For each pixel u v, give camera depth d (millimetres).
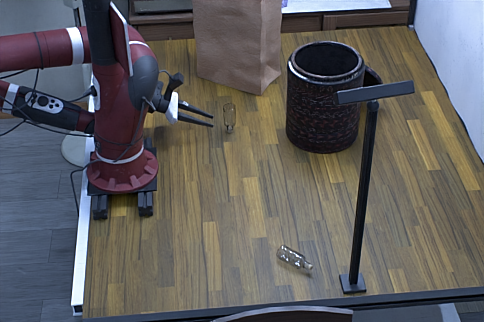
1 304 2974
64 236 3245
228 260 2143
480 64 2417
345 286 2051
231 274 2104
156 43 3008
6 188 3478
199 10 2641
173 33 3182
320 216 2270
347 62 2479
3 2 3489
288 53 2941
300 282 2079
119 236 2219
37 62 2195
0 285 3046
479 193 2336
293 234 2215
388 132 2566
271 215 2276
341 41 3001
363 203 1878
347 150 2498
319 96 2348
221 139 2550
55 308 2955
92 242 2202
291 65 2431
